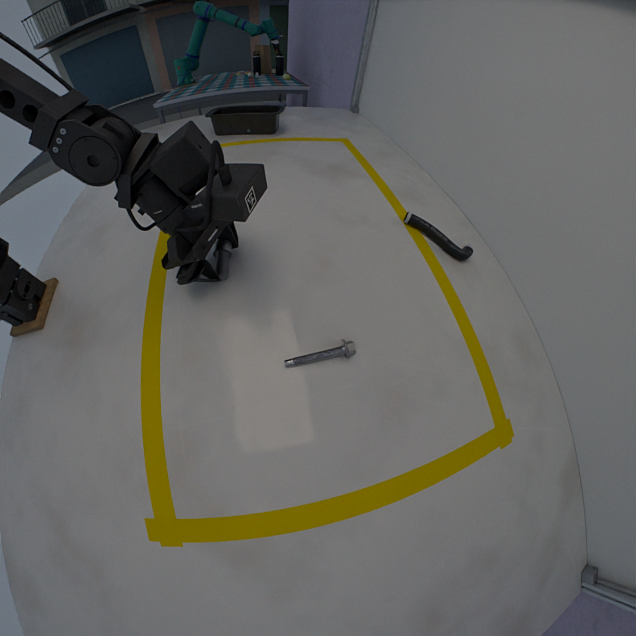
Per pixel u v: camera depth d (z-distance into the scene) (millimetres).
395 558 178
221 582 155
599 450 178
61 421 206
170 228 228
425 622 129
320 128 631
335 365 279
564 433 243
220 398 251
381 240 384
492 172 344
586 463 198
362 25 536
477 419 257
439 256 383
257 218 385
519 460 228
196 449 223
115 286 305
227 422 240
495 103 255
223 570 163
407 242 389
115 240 350
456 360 293
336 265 348
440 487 218
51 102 69
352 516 203
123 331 275
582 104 108
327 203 419
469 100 307
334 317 308
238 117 511
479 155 357
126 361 257
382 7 331
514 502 200
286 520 198
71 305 284
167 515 184
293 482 218
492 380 283
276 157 501
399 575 167
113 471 195
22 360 229
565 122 151
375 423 251
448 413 260
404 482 221
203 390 253
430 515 202
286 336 291
